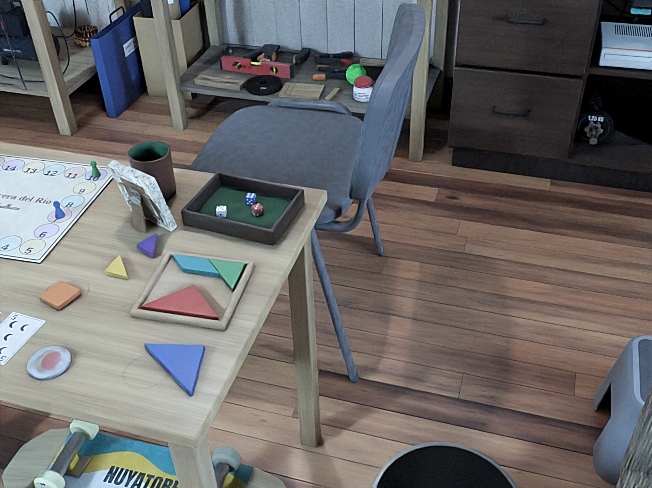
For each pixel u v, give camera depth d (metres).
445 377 1.822
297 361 1.495
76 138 2.804
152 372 0.959
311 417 1.599
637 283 2.076
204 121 2.884
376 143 1.406
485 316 1.988
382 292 2.074
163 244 1.172
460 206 2.391
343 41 2.919
